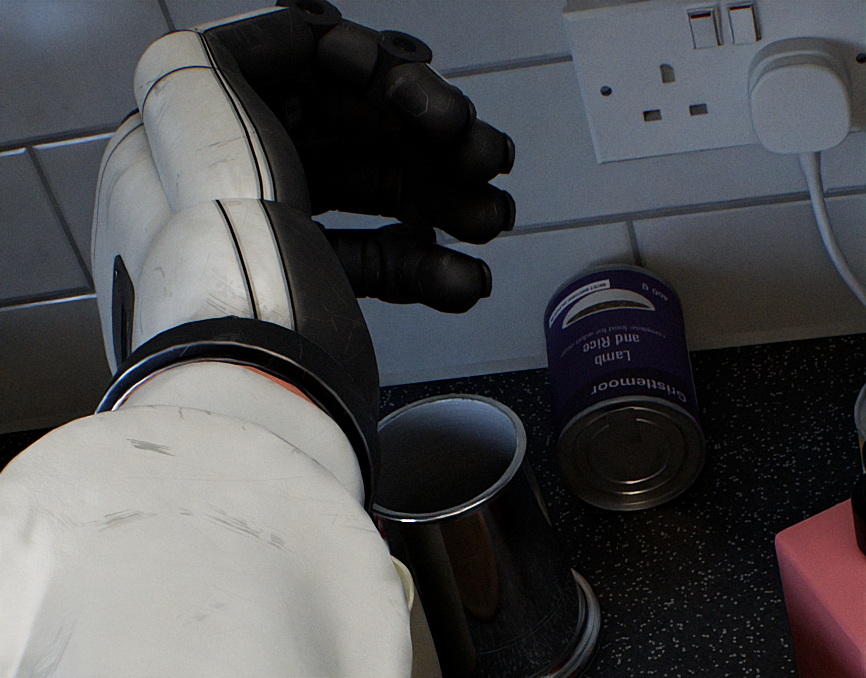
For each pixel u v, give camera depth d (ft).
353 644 1.196
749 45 2.960
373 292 2.053
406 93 1.833
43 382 3.753
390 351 3.630
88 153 3.342
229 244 1.478
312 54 1.834
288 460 1.218
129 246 1.628
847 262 3.391
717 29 2.937
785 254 3.390
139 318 1.540
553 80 3.166
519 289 3.497
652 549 3.245
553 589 3.003
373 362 1.532
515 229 3.399
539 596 2.978
